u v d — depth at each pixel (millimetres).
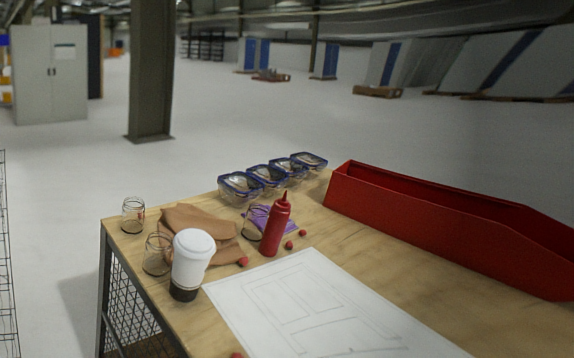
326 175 1029
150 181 3059
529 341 458
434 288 514
